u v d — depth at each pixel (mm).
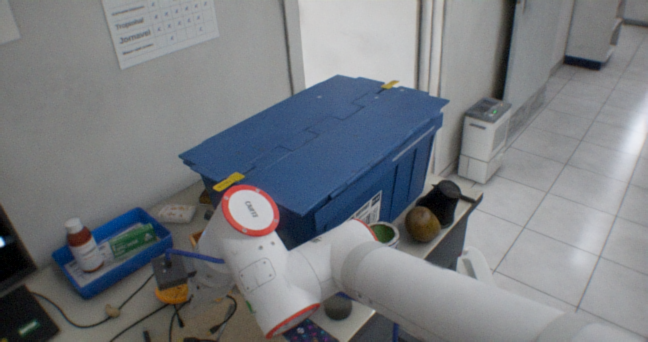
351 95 1115
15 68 838
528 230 2357
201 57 1178
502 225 2406
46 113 915
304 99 1112
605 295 1940
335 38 2597
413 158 1025
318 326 825
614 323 1807
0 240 811
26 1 813
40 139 922
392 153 907
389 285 467
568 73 4254
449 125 2629
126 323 860
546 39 3217
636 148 3000
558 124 3360
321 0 2532
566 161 2910
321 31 2642
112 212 1118
